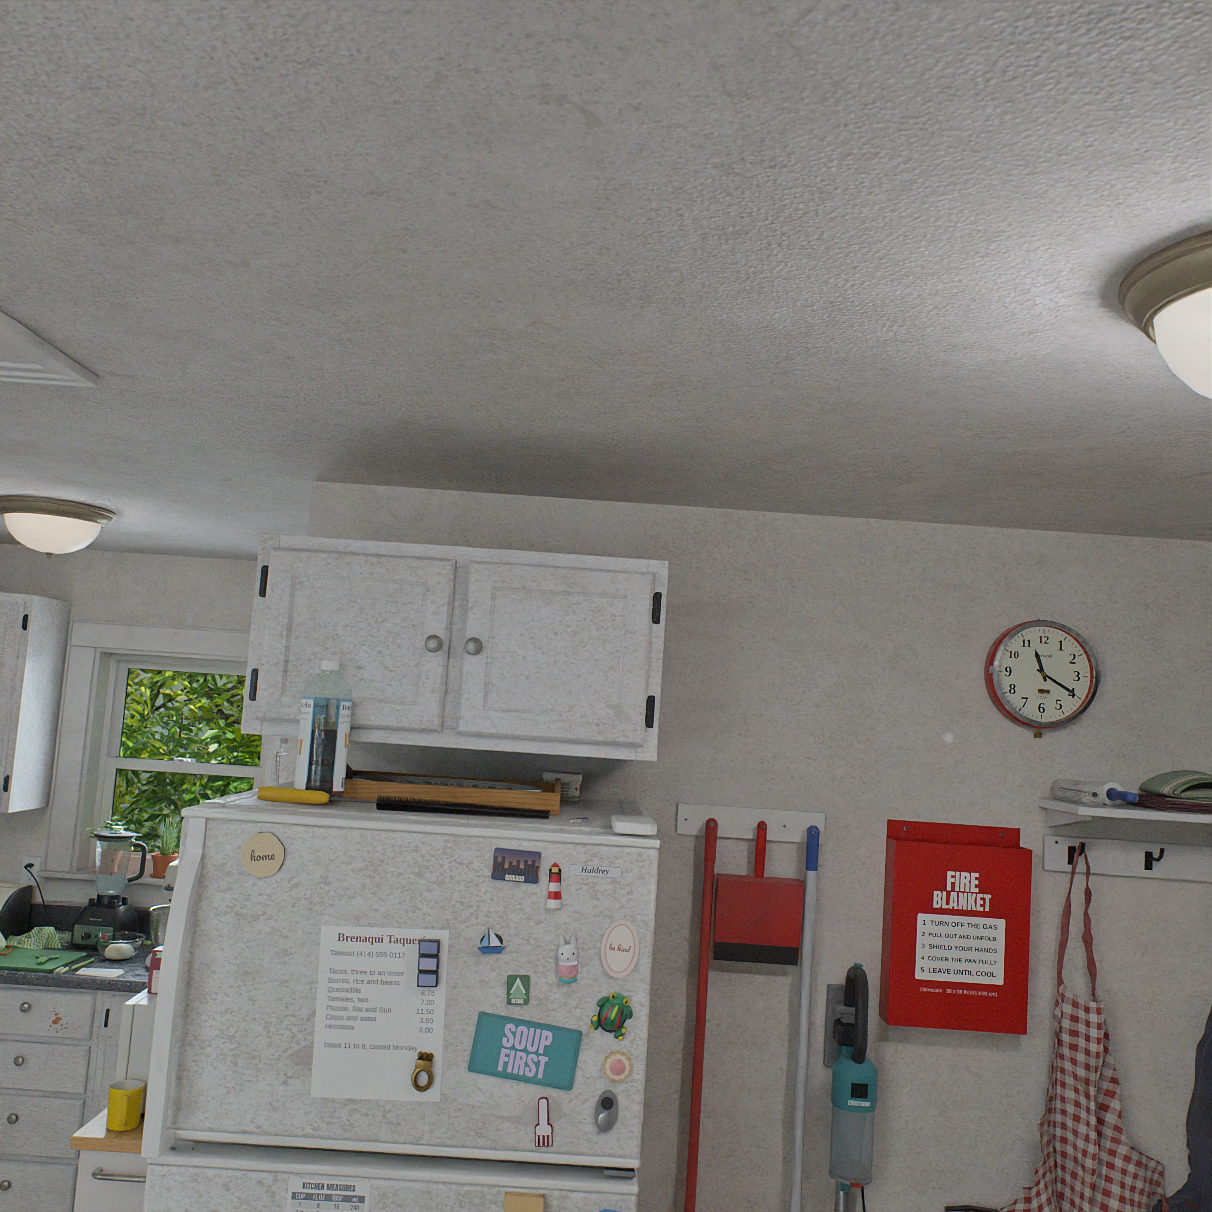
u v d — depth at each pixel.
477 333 1.546
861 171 1.028
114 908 4.053
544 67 0.897
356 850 1.801
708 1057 2.564
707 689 2.643
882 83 0.887
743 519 2.682
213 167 1.107
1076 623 2.660
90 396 2.031
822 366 1.586
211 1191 1.748
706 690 2.643
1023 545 2.677
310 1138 1.761
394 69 0.914
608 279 1.323
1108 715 2.639
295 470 2.573
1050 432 1.841
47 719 4.253
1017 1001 2.499
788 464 2.188
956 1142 2.547
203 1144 1.806
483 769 2.624
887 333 1.438
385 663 2.073
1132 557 2.675
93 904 4.061
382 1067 1.769
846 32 0.826
